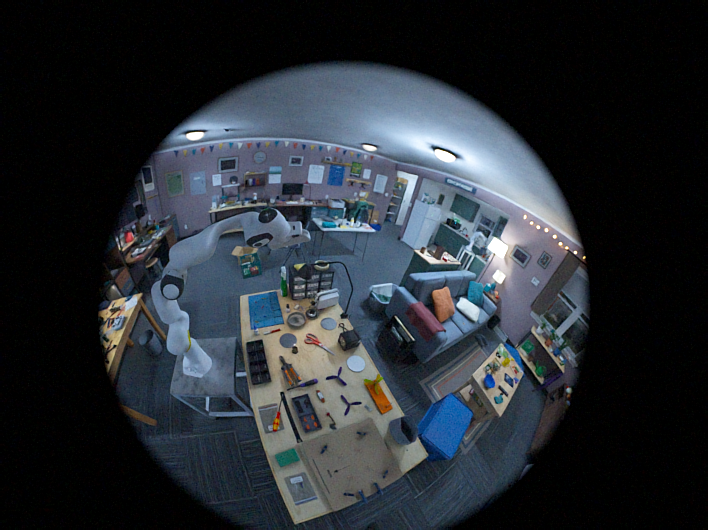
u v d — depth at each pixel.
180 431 0.932
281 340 1.005
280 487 0.455
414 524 0.717
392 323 2.107
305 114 1.267
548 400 1.552
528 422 1.430
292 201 4.005
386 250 4.393
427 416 1.515
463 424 1.226
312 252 3.489
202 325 1.843
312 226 4.327
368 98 0.757
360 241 4.489
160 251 2.235
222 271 2.677
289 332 1.063
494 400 1.282
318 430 0.689
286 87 0.633
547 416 1.232
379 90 0.610
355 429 0.705
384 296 2.718
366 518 0.779
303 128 1.950
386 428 0.739
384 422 0.762
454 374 2.024
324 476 0.520
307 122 1.600
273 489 0.867
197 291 2.224
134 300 0.991
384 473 0.545
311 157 3.495
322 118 1.401
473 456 1.193
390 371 1.953
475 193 2.685
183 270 0.482
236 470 0.895
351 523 0.738
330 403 0.800
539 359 1.996
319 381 0.877
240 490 0.776
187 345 0.649
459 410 1.338
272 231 0.600
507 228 2.312
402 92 0.569
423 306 1.935
